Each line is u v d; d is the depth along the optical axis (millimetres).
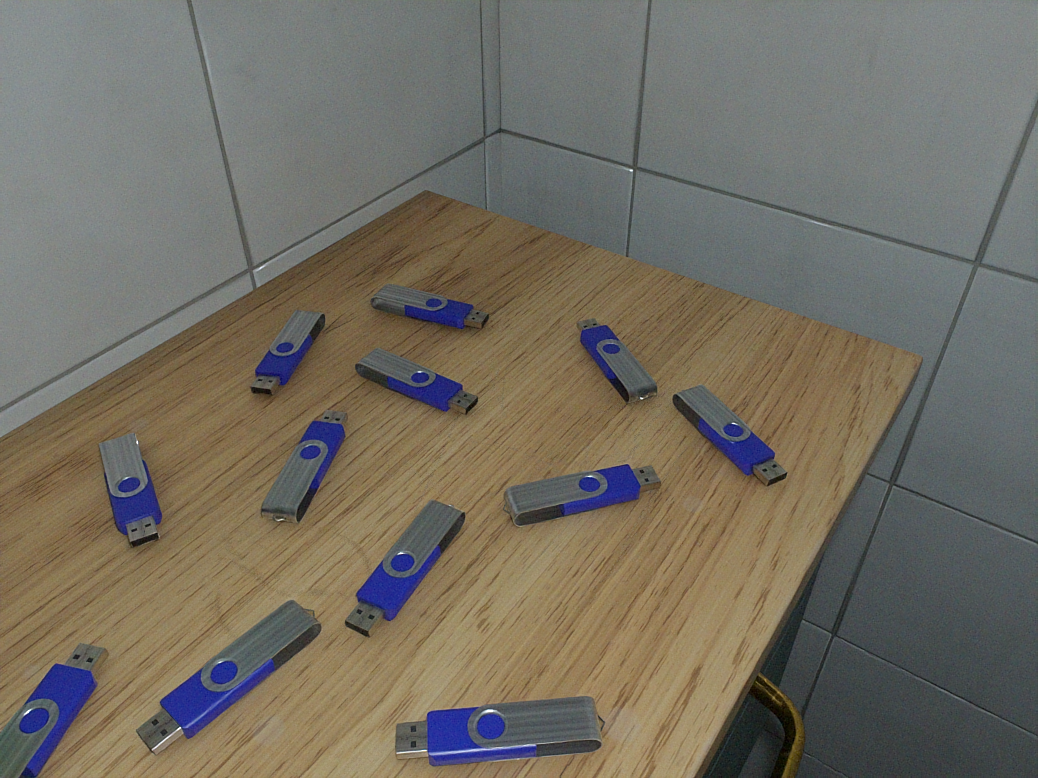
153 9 438
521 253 596
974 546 673
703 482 424
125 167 457
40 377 460
